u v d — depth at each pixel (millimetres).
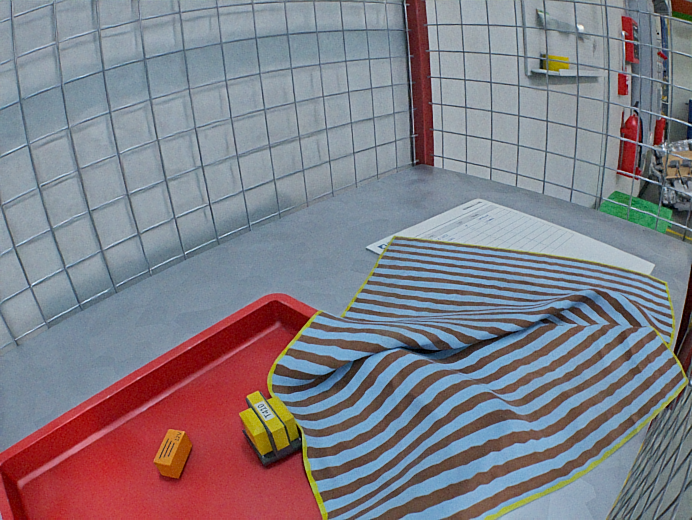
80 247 430
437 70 755
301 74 560
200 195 524
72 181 397
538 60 1020
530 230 498
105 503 216
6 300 359
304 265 473
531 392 277
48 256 402
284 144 586
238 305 415
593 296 329
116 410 277
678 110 5055
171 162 479
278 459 247
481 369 303
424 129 733
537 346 314
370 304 397
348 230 541
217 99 490
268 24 492
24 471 221
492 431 227
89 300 439
